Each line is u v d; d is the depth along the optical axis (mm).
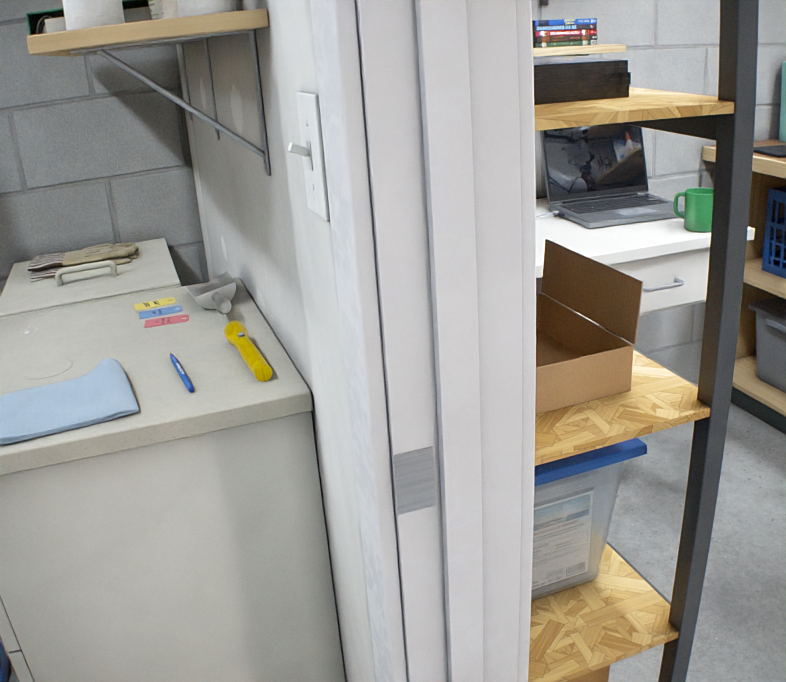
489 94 575
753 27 748
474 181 595
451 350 627
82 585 954
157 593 993
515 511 722
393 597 717
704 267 1854
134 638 1005
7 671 1696
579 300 1053
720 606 1752
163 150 1912
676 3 2227
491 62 567
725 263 840
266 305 1179
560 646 1047
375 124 555
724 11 755
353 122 554
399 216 585
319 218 752
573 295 1066
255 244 1171
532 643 1059
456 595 721
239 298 1299
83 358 1101
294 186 833
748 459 2330
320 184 703
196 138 1734
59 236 1899
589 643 1047
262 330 1151
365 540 745
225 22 787
